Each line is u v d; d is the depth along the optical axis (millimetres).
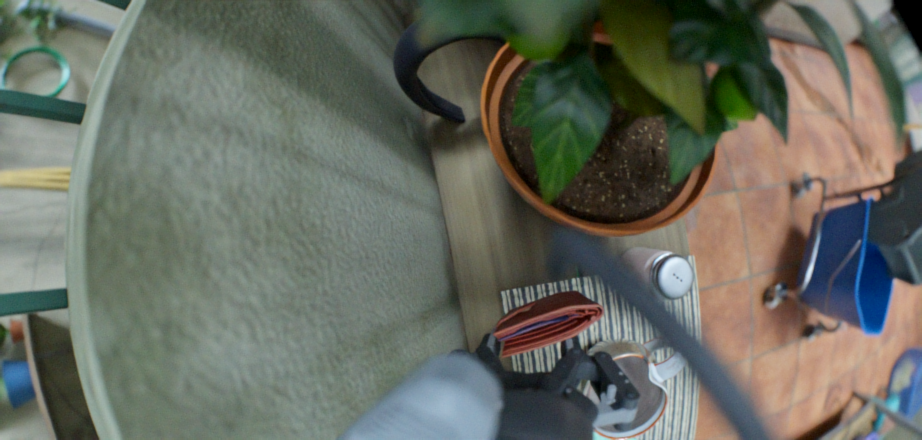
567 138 113
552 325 244
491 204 355
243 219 111
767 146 587
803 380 545
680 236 283
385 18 327
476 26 81
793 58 425
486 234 359
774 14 314
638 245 302
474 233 364
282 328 124
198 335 83
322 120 175
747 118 66
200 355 82
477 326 368
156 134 70
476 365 81
